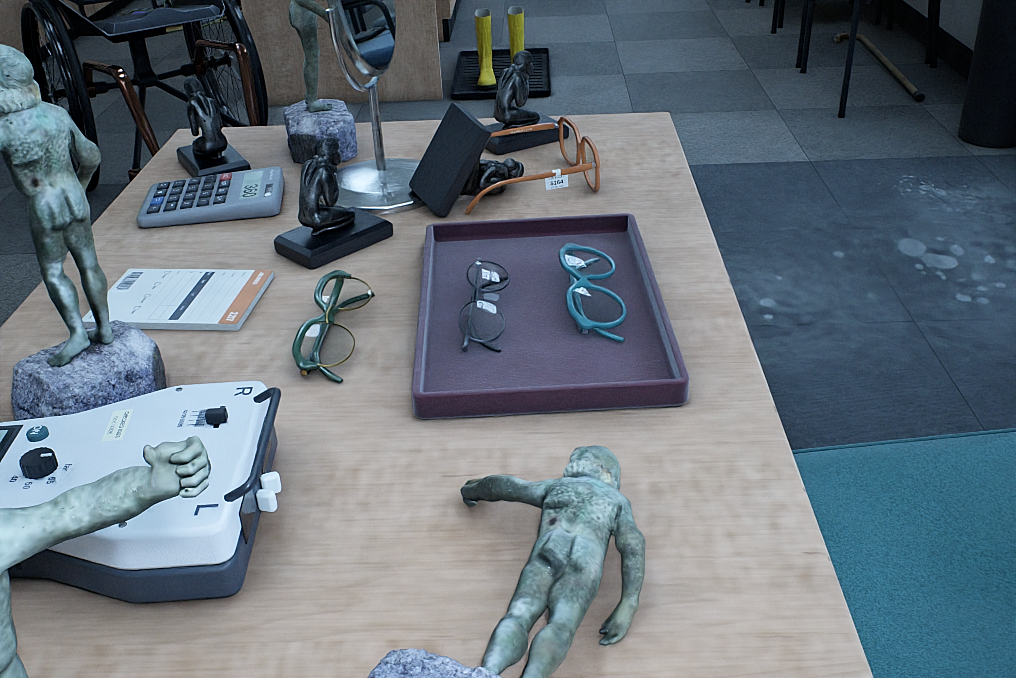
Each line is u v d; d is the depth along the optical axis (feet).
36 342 2.808
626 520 1.882
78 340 2.356
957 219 9.000
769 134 11.053
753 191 9.725
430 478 2.220
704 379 2.512
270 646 1.825
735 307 2.816
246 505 1.983
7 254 9.220
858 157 10.367
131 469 1.032
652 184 3.599
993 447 3.641
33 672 1.796
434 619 1.864
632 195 3.522
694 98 12.228
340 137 3.855
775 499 2.113
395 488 2.196
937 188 9.607
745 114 11.651
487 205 3.499
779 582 1.909
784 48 13.939
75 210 2.243
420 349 2.552
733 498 2.121
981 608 3.029
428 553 2.016
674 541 2.017
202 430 2.093
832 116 11.470
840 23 14.961
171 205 3.474
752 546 1.995
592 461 2.035
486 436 2.345
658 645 1.790
